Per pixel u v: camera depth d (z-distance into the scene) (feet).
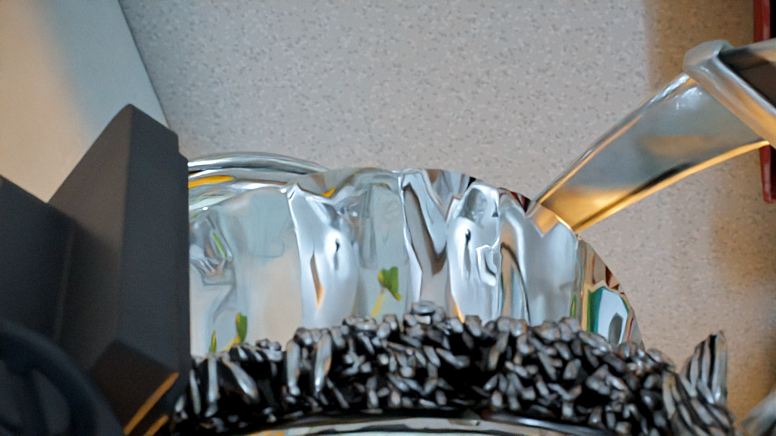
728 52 0.392
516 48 1.297
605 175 0.461
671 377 0.347
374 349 0.346
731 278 1.437
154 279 0.295
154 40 1.372
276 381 0.343
